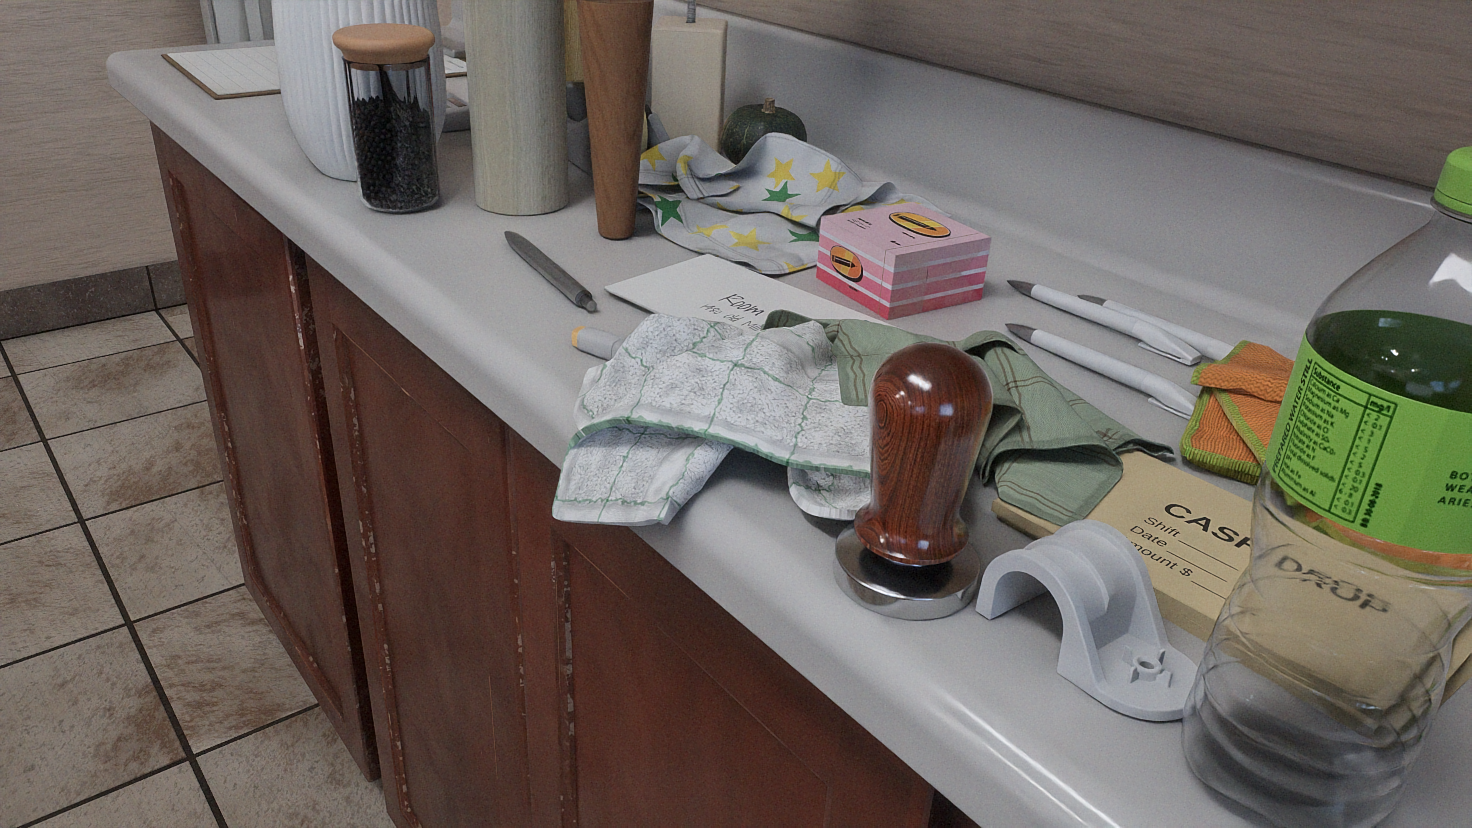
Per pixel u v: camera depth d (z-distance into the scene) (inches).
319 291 36.05
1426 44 24.04
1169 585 16.99
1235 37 27.25
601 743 28.15
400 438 34.41
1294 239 26.28
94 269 101.37
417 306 26.94
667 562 22.25
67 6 91.98
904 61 34.59
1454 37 23.59
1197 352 24.98
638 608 23.98
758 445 18.81
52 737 58.32
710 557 18.90
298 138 33.74
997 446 19.72
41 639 64.90
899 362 15.68
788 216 31.46
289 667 63.72
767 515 18.95
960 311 27.18
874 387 15.87
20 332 99.41
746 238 30.73
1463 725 15.15
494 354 24.39
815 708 19.35
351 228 30.58
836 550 17.42
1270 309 27.18
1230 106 27.80
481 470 28.91
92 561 71.58
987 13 32.82
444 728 39.09
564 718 29.21
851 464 18.53
